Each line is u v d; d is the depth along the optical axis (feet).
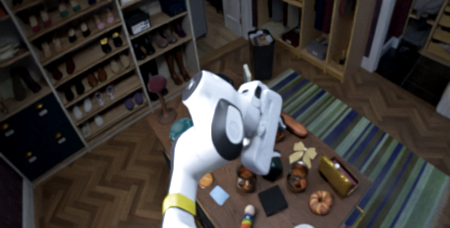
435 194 5.756
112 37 7.636
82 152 8.332
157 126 4.746
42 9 5.965
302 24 10.064
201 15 12.445
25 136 6.540
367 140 7.460
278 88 9.759
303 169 3.426
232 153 1.455
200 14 12.364
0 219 5.169
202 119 1.487
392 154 6.925
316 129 8.079
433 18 9.693
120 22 7.176
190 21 8.745
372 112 8.300
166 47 8.779
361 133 7.696
